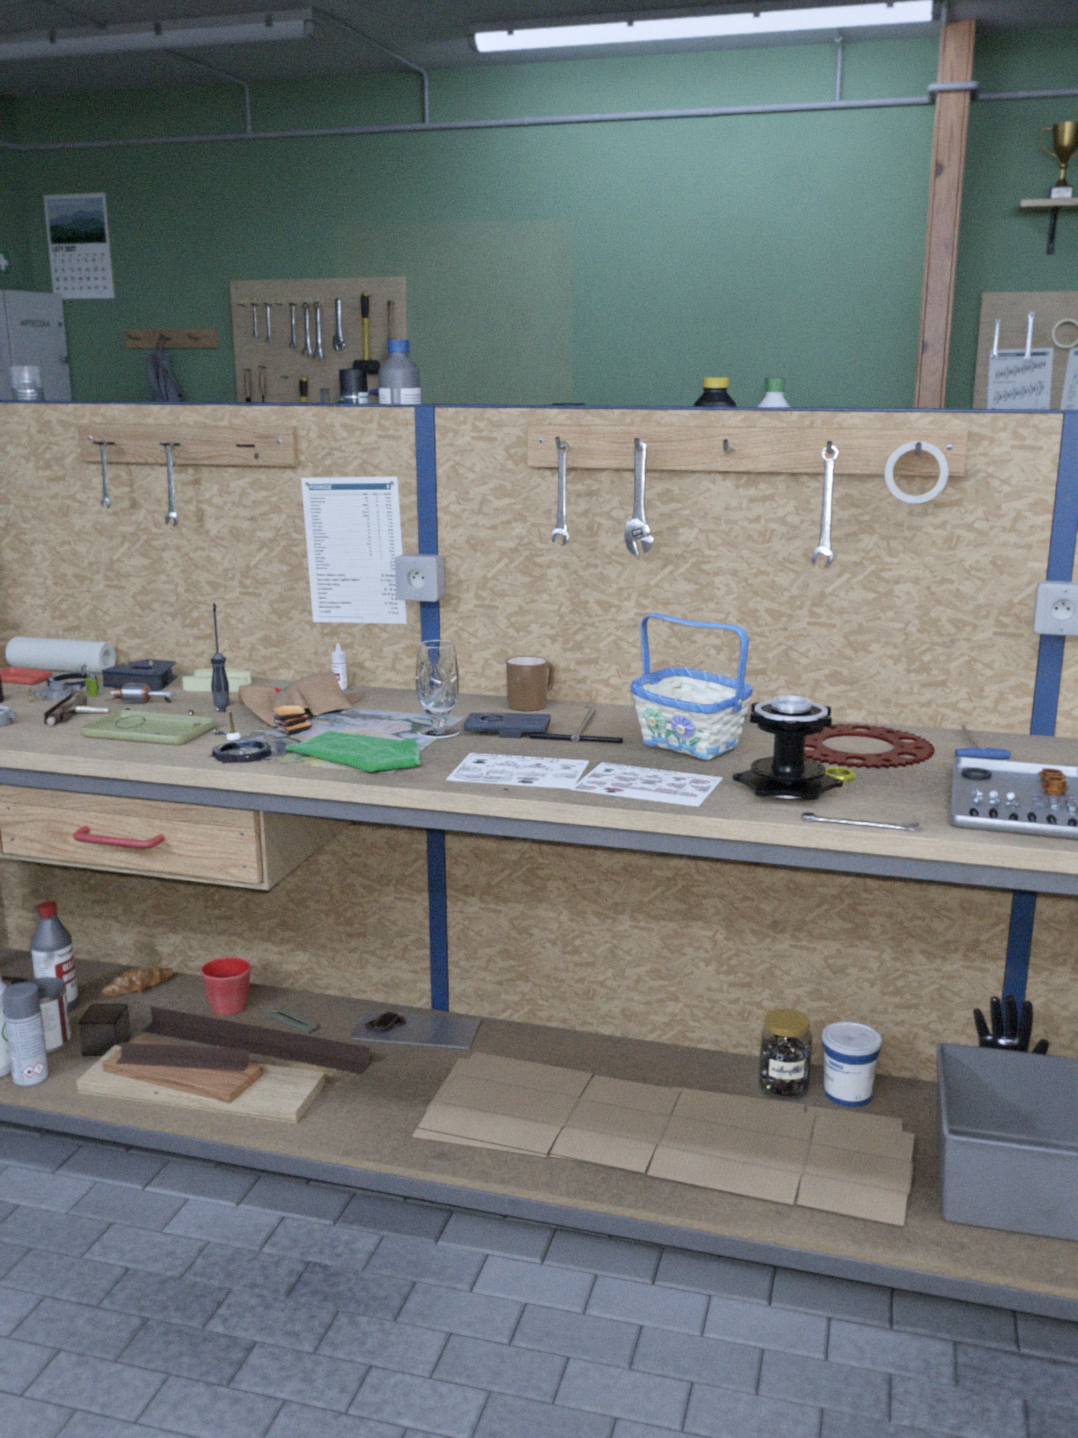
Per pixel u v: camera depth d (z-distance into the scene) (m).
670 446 2.370
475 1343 2.088
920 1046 2.563
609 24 4.101
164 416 2.665
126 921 3.039
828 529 2.288
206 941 2.988
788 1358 2.055
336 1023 2.768
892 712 2.404
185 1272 2.255
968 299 4.598
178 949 3.017
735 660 2.462
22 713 2.485
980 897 2.449
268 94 5.110
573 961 2.732
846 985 2.573
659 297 4.895
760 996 2.632
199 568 2.735
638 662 2.517
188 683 2.649
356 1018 2.789
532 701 2.486
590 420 2.419
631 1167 2.264
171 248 5.396
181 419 2.655
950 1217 2.122
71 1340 2.095
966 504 2.271
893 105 4.503
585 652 2.542
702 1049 2.662
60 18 4.158
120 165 5.362
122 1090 2.479
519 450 2.472
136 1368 2.037
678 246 4.827
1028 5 4.023
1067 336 4.512
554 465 2.440
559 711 2.493
